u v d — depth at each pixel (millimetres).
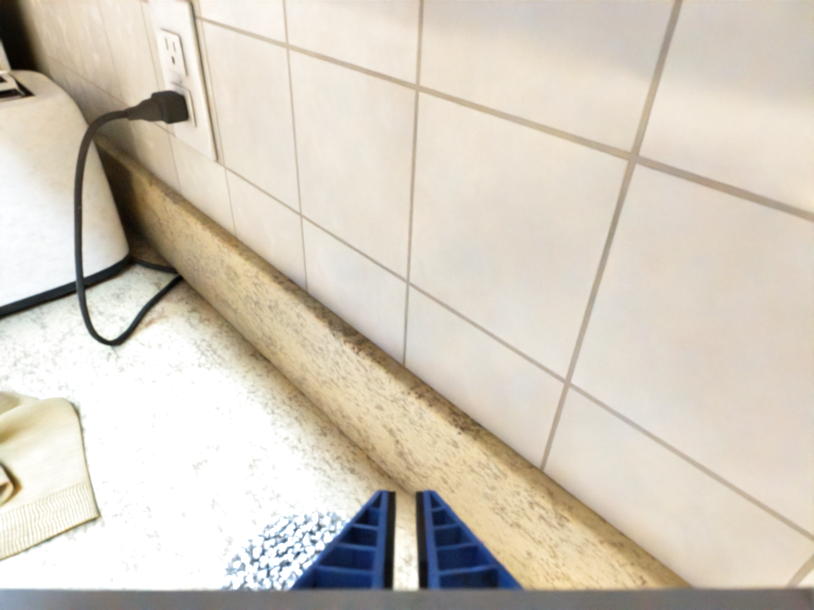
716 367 196
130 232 680
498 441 307
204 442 423
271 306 444
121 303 562
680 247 189
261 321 474
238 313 509
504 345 275
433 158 261
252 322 491
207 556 349
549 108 206
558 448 274
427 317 314
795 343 173
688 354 202
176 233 556
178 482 393
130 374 479
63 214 527
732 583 226
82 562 343
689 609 58
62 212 526
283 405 457
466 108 235
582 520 269
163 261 629
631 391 227
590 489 268
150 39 453
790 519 196
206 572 341
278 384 477
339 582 103
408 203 288
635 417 231
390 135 278
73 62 644
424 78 246
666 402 217
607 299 219
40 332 520
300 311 407
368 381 369
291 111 337
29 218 507
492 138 231
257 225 436
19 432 413
